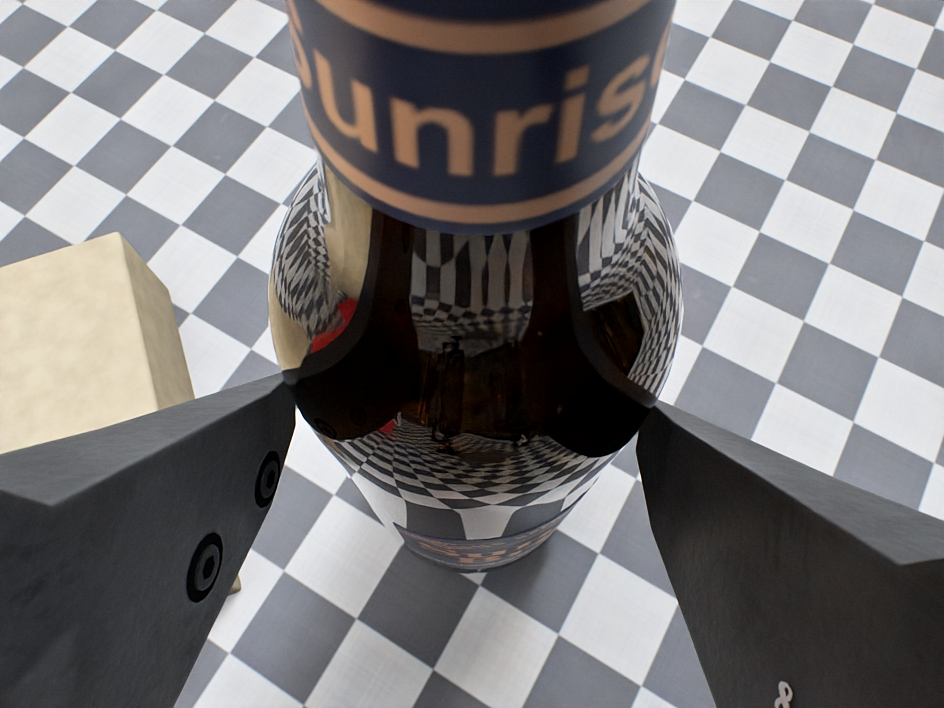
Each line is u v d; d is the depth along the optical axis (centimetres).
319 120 5.2
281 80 28.9
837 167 27.0
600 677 20.1
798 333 24.3
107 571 6.3
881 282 25.1
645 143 27.5
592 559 21.4
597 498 22.1
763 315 24.6
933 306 24.7
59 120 28.2
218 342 24.3
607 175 5.4
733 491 8.1
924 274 25.2
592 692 20.0
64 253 21.1
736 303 24.8
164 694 7.7
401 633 20.6
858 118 28.0
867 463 22.5
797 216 26.2
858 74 28.9
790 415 23.2
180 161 27.3
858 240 25.8
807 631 6.7
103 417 19.1
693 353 24.0
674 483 9.6
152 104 28.5
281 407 10.3
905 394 23.4
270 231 26.1
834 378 23.7
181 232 26.1
